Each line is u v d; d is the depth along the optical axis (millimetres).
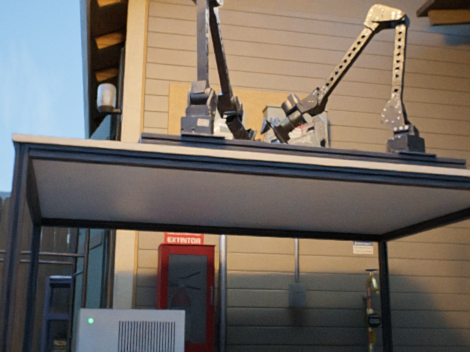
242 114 2462
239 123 2414
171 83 3666
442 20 3825
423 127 3941
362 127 3855
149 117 3589
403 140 2122
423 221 2977
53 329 6781
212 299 3202
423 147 2157
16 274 1703
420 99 3986
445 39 4135
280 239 3575
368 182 2064
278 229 3240
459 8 3870
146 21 3727
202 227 3142
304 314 3500
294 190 2364
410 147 2114
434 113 3982
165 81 3661
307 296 3527
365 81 3936
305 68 3871
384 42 4033
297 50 3889
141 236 3417
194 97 2031
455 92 4053
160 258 3267
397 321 3601
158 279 3306
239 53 3802
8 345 1656
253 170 1946
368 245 3673
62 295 6883
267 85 3790
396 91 2253
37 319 6770
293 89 3819
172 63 3697
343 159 2035
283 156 1972
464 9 3878
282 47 3873
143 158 1877
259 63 3814
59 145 1815
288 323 3469
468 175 2126
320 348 3472
